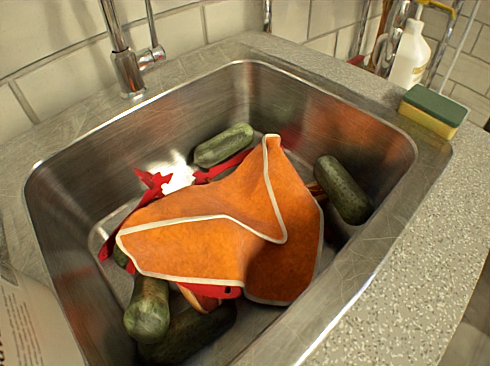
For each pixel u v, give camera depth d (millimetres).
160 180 426
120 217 484
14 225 273
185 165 561
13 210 288
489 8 1082
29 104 396
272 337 200
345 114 423
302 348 192
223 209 386
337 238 443
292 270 359
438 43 1413
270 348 195
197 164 566
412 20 678
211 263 305
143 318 259
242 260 332
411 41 698
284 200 406
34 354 131
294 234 382
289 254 372
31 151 361
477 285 1026
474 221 260
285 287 359
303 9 736
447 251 240
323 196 467
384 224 264
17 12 307
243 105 581
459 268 227
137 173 460
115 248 387
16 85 367
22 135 394
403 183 298
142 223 315
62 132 386
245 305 377
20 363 116
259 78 530
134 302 273
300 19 754
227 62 506
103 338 247
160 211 330
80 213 434
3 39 313
